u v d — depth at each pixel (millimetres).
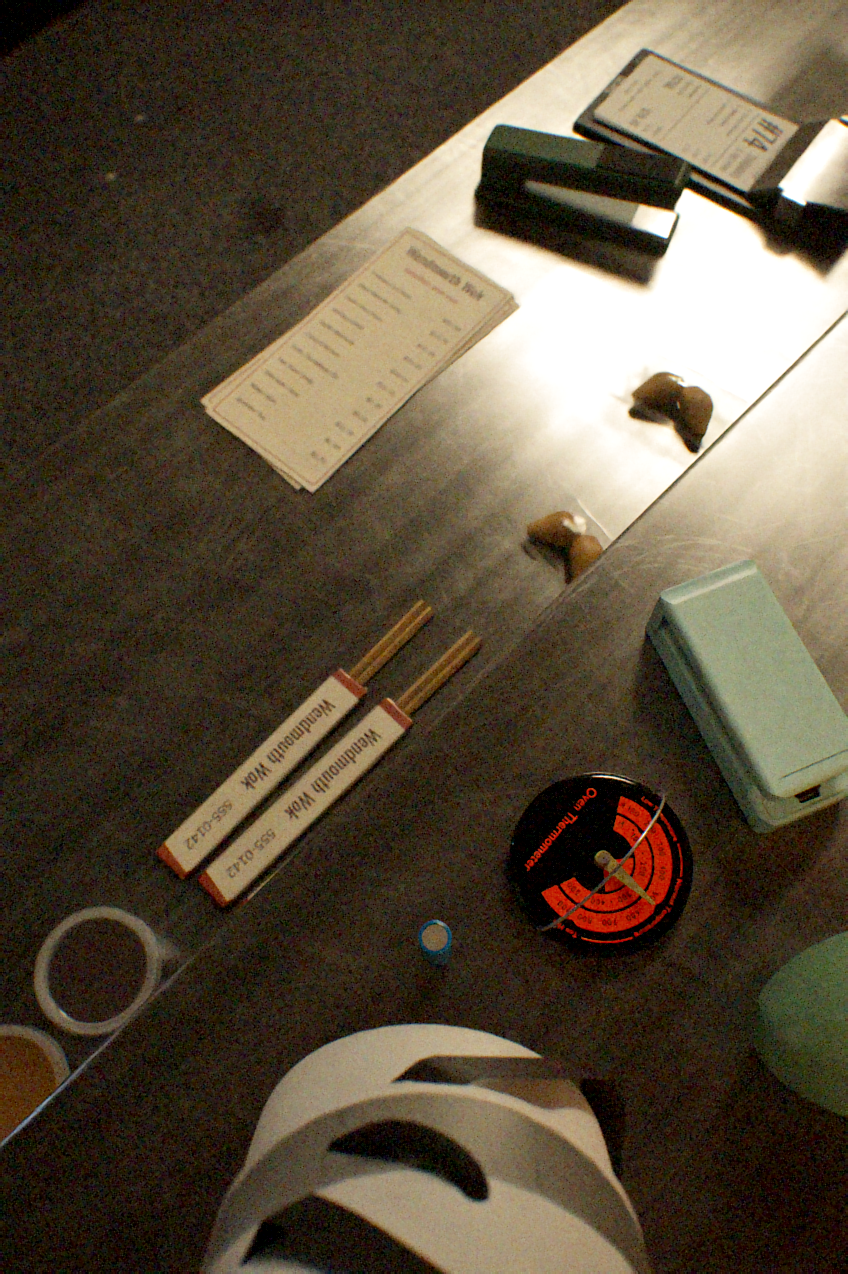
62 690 616
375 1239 131
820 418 422
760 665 346
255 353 707
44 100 2016
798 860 354
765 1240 310
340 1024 338
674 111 771
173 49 2061
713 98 776
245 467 672
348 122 1967
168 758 598
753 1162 318
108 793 591
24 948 559
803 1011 293
